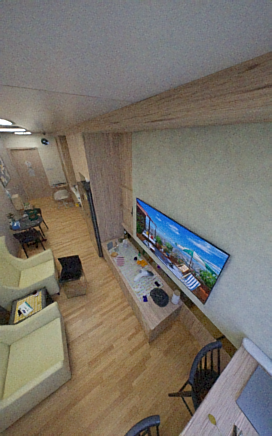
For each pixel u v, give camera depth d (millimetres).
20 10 201
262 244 860
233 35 255
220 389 916
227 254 1014
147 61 340
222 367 1556
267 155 729
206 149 994
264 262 878
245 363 1020
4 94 582
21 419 1402
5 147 5158
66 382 1612
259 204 817
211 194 1056
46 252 2627
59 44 274
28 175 5954
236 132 816
